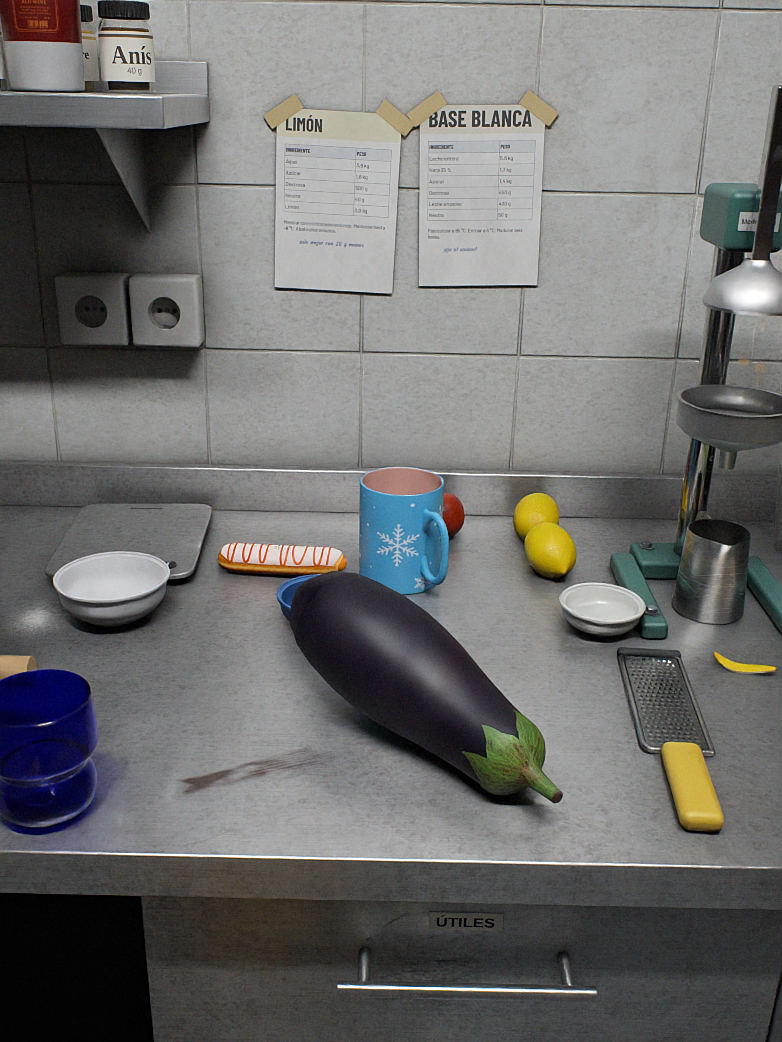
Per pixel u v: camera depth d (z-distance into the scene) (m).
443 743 0.845
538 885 0.779
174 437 1.386
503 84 1.216
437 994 0.797
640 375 1.348
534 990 0.799
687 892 0.781
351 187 1.258
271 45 1.202
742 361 1.339
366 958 0.826
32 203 1.274
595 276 1.300
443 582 1.210
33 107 0.986
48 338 1.336
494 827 0.808
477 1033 0.872
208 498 1.397
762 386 1.352
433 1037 0.874
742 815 0.827
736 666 1.035
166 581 1.093
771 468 1.395
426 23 1.192
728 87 1.215
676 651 1.050
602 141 1.239
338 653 0.888
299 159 1.246
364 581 0.926
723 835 0.805
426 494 1.139
